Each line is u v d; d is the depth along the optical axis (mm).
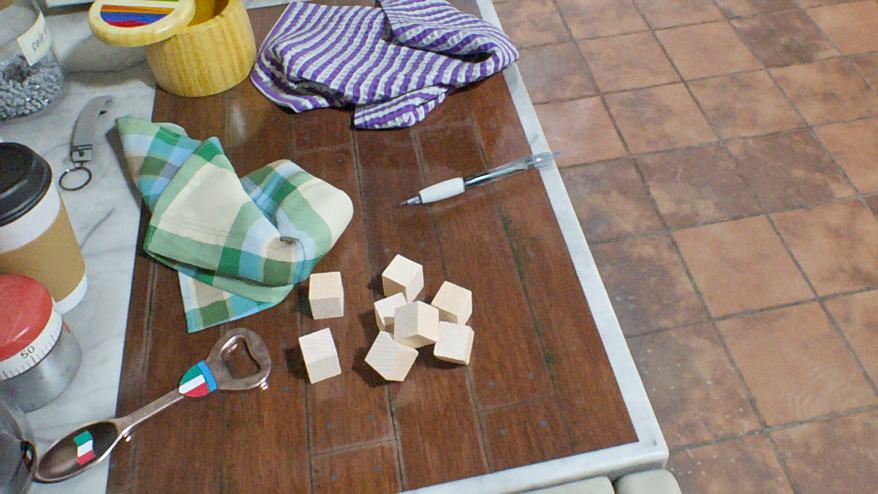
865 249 1746
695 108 2085
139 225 584
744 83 2154
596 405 476
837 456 1419
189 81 673
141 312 530
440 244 566
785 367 1546
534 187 603
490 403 478
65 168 630
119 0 661
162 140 618
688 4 2424
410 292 523
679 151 1974
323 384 490
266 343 511
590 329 514
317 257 539
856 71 2186
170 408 480
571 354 501
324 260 558
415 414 474
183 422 474
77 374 499
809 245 1757
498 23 758
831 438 1443
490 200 595
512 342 508
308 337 488
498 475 449
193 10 660
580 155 1971
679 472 1405
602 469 452
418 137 645
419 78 650
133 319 526
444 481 446
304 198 554
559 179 611
